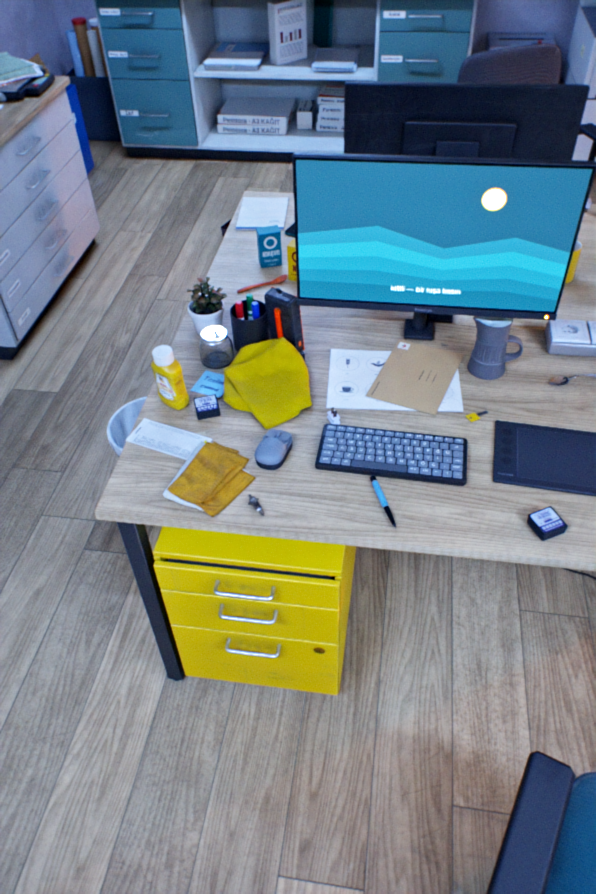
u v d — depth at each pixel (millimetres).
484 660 1921
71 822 1664
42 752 1782
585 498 1353
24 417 2680
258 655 1625
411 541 1293
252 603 1535
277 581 1461
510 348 1690
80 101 4388
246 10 4173
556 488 1364
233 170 4179
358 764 1737
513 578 2104
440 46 3629
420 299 1477
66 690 1896
